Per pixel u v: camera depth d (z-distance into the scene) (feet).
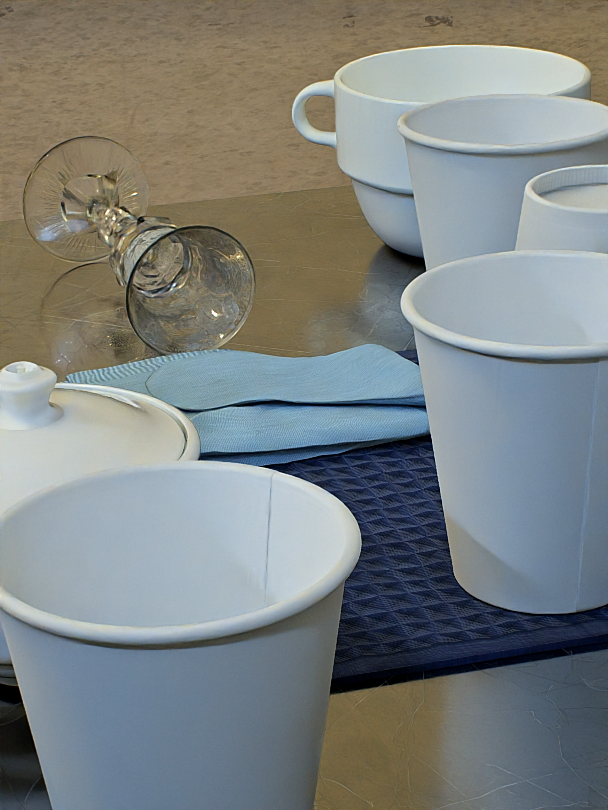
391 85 3.202
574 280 2.096
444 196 2.553
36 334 2.823
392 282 2.982
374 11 7.145
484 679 1.912
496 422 1.902
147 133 7.102
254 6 7.028
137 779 1.468
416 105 2.886
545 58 3.161
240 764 1.473
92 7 6.887
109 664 1.415
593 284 2.089
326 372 2.566
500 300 2.103
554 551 1.961
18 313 2.906
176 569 1.669
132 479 1.644
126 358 2.726
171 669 1.412
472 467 1.949
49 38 6.889
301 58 7.142
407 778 1.760
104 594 1.655
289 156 7.268
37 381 1.845
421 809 1.715
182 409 2.474
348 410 2.402
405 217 2.994
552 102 2.716
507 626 1.988
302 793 1.546
